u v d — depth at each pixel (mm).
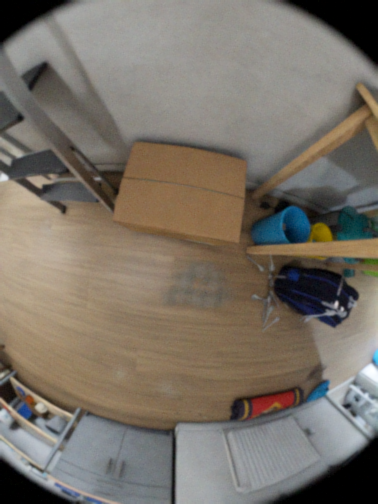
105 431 658
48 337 832
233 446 510
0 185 834
